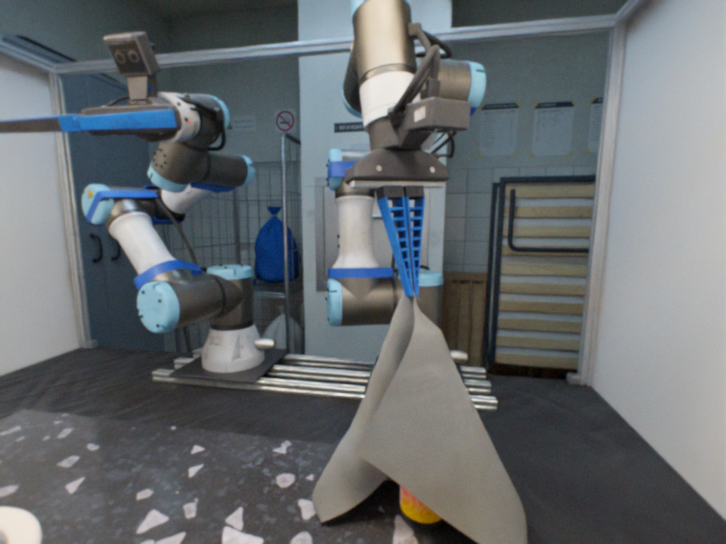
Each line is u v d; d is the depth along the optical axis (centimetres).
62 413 62.4
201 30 249.1
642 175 57.9
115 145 167.4
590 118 209.3
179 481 46.0
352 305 63.7
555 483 45.9
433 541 37.5
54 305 88.5
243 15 241.8
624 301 62.1
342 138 174.4
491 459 36.1
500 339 185.1
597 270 70.6
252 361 75.6
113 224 67.2
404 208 38.6
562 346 179.4
